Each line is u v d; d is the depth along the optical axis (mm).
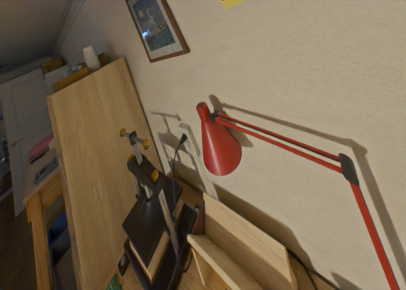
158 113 954
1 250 2206
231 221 582
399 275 382
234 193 645
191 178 826
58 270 1278
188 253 626
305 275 491
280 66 442
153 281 582
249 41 487
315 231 472
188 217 684
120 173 878
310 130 427
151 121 1033
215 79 606
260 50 470
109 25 1278
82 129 853
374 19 322
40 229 1236
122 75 1087
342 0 343
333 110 388
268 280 481
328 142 408
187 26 659
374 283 413
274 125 486
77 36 2124
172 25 693
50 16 2238
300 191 476
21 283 1703
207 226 628
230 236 570
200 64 646
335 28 357
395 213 363
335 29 357
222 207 615
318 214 458
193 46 656
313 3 372
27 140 2942
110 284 666
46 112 3203
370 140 360
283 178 501
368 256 408
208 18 577
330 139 404
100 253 745
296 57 413
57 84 930
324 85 389
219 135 527
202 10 589
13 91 3081
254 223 606
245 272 535
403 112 324
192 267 594
